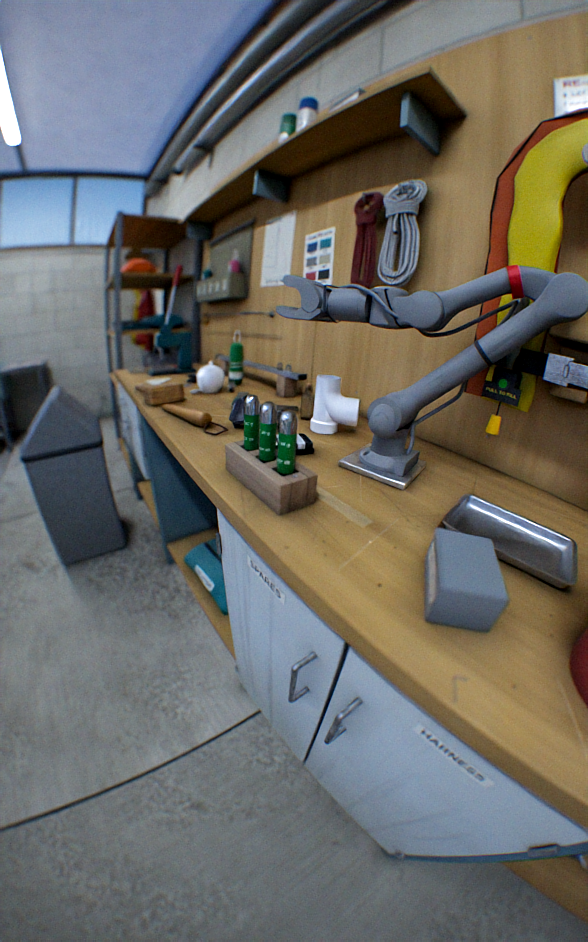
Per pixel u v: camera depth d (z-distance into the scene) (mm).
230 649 885
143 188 2489
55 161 1607
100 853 315
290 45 559
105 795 458
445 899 279
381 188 649
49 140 1282
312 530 394
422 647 239
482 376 535
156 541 1513
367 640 250
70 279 2441
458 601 246
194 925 220
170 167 1722
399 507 463
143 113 1327
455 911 246
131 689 786
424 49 385
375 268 749
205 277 1442
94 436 1135
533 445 553
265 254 1104
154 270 1595
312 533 388
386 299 461
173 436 652
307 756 563
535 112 306
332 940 216
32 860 229
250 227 1130
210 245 1449
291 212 931
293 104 774
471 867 342
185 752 641
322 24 451
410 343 734
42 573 1138
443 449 725
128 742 622
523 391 459
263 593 441
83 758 531
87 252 2422
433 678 210
